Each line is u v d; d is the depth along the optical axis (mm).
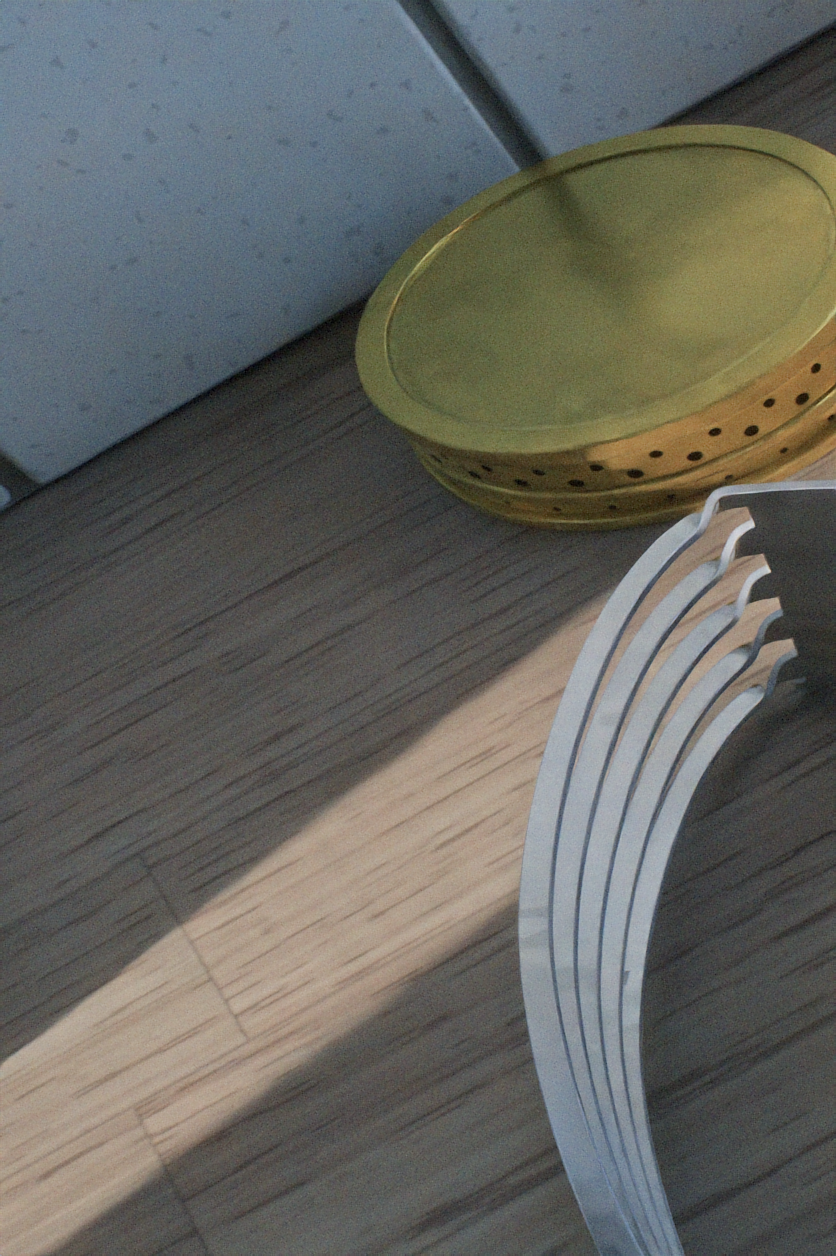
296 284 357
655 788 258
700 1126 244
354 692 310
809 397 296
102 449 367
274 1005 280
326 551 333
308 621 324
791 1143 238
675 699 285
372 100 338
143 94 322
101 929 301
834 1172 234
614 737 240
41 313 343
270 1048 275
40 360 349
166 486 359
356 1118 263
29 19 307
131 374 358
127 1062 283
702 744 273
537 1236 243
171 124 328
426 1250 248
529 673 299
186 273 348
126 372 357
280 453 353
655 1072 250
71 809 319
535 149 359
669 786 276
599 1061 225
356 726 306
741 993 253
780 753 273
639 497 304
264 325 360
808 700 276
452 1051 264
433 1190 252
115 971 295
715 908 262
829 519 244
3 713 339
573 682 233
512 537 318
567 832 233
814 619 263
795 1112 240
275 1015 278
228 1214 262
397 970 275
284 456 352
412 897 282
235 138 333
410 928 279
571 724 230
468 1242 246
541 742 290
